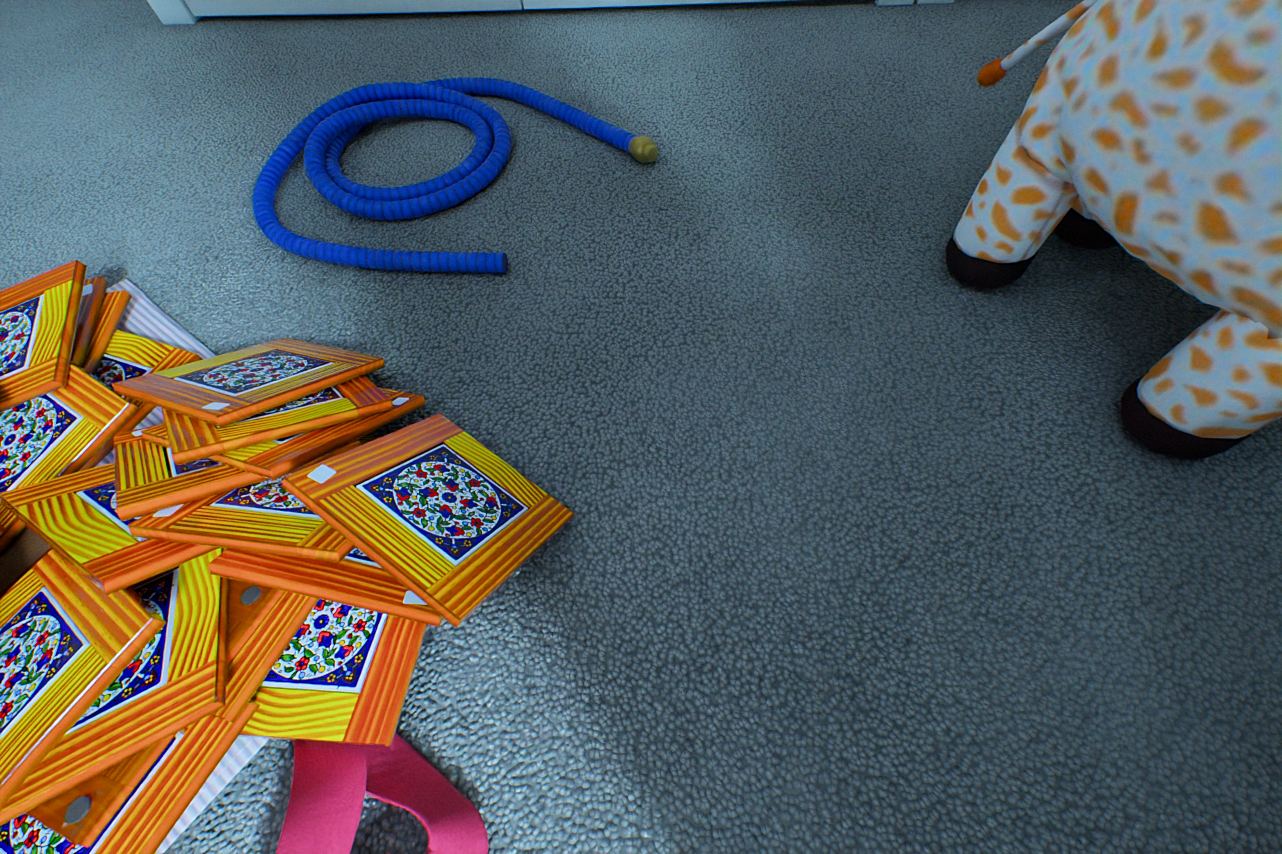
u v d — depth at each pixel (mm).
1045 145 354
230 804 287
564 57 688
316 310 474
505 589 340
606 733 296
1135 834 266
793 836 270
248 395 342
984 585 328
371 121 622
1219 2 265
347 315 469
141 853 239
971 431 383
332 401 357
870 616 322
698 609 329
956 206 508
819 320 443
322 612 312
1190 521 344
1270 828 264
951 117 582
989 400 396
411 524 288
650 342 438
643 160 554
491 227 521
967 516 351
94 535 281
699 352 431
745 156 562
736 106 612
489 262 473
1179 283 319
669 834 272
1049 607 320
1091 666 303
